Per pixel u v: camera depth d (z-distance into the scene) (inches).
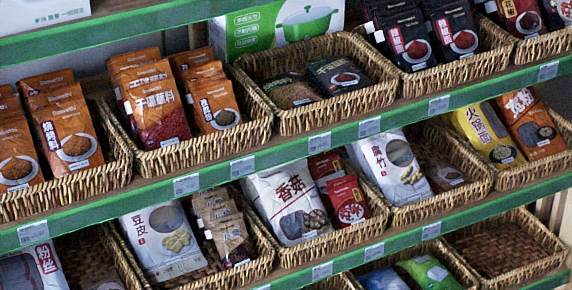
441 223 100.27
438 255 116.77
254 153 82.81
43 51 68.39
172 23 72.13
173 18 71.95
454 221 101.13
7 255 87.58
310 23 92.38
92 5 70.66
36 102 79.58
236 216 94.64
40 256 88.40
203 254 95.40
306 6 91.10
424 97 89.93
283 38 91.78
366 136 88.12
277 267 94.14
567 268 116.73
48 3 67.38
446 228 101.11
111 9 70.22
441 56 93.59
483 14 98.99
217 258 94.36
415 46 92.03
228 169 82.35
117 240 94.02
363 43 92.55
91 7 70.42
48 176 79.95
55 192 75.78
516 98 110.09
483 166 102.61
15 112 78.74
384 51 92.88
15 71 88.68
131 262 90.69
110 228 95.95
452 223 101.15
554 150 108.91
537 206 121.24
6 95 80.52
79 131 79.74
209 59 86.68
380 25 92.57
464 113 107.24
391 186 99.92
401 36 91.61
